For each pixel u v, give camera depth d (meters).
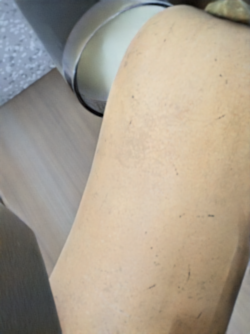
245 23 0.195
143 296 0.192
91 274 0.196
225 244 0.194
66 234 0.442
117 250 0.192
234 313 0.373
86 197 0.204
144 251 0.190
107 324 0.194
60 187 0.465
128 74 0.193
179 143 0.185
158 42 0.188
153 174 0.187
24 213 0.464
